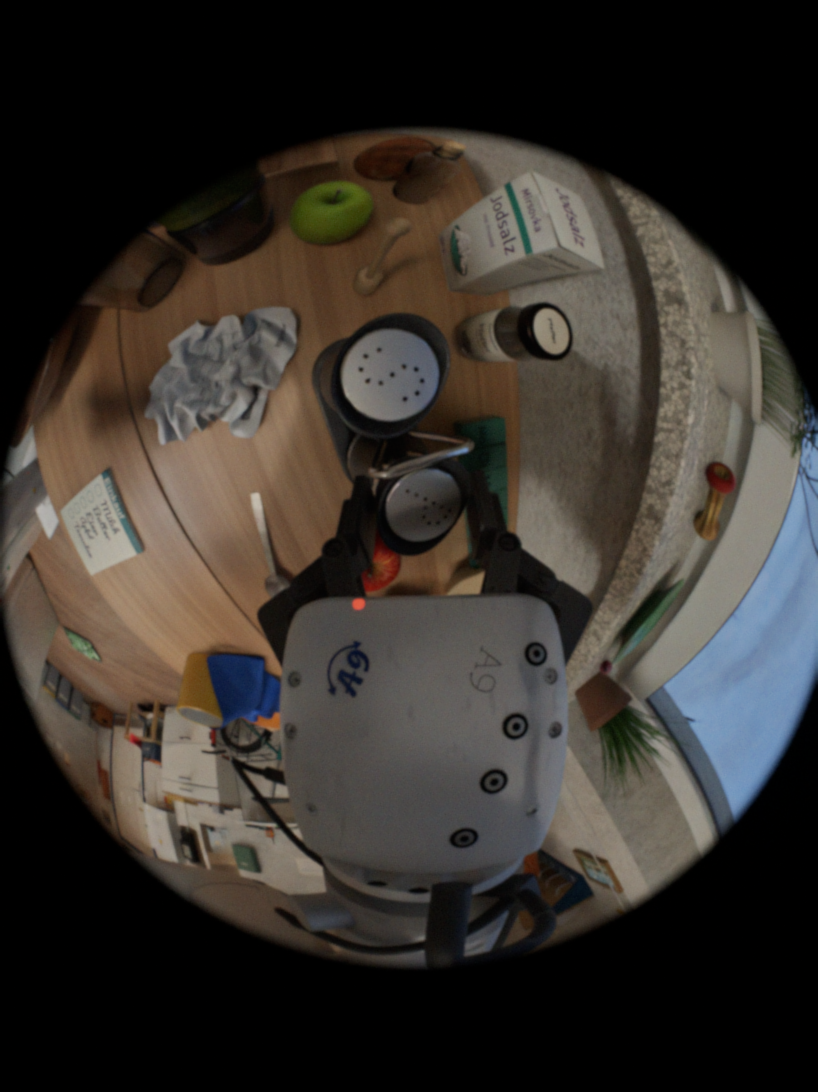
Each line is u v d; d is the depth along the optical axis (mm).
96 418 88
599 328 113
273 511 229
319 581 109
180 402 122
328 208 54
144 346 85
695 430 74
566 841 329
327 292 133
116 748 840
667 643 224
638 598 163
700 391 60
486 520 111
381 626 83
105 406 89
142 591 208
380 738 61
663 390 77
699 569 181
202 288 83
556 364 173
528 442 262
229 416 165
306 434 201
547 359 124
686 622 192
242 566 247
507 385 228
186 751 1060
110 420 101
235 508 212
